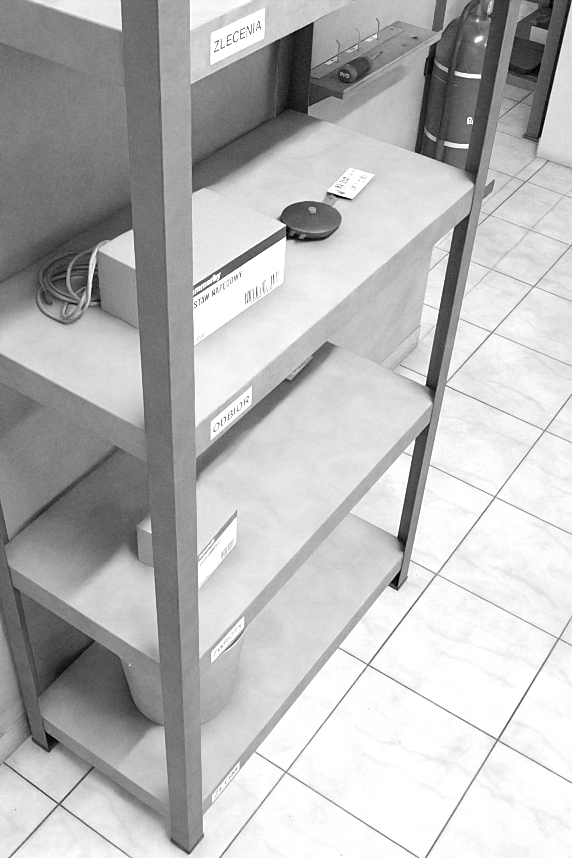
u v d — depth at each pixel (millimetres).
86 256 1385
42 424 1575
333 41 1819
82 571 1558
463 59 2080
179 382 1070
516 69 3820
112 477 1707
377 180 1578
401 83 2122
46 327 1266
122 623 1491
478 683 2093
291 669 1955
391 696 2060
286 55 1673
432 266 3216
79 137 1370
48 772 1899
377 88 2040
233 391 1195
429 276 3174
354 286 1364
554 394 2786
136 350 1241
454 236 1703
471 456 2589
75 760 1920
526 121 4018
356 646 2146
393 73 2071
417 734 1999
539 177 3684
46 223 1388
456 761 1960
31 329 1261
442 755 1968
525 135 3900
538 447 2626
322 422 1834
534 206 3528
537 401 2760
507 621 2213
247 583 1558
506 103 4130
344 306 1355
